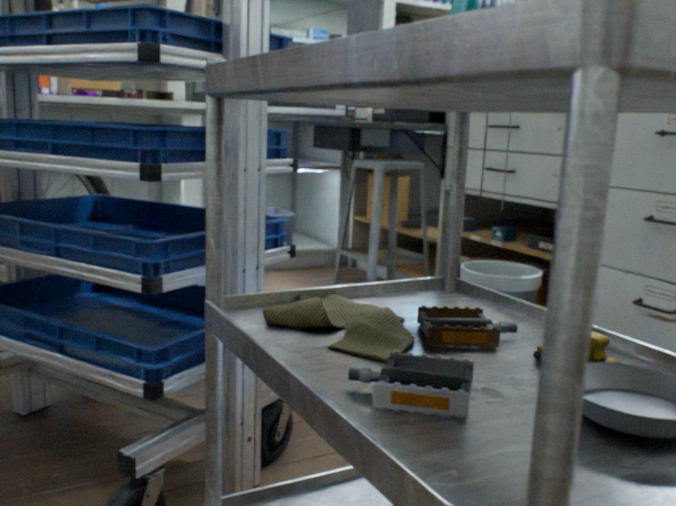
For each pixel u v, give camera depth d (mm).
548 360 360
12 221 1268
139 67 1145
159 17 1035
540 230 2815
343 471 1110
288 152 3886
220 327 869
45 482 1348
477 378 734
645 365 798
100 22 1071
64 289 1632
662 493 512
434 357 716
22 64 1190
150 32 1024
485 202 2866
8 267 1550
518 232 2733
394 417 626
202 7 3241
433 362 717
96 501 1289
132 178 1057
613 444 590
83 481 1357
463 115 1064
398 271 3158
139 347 1121
